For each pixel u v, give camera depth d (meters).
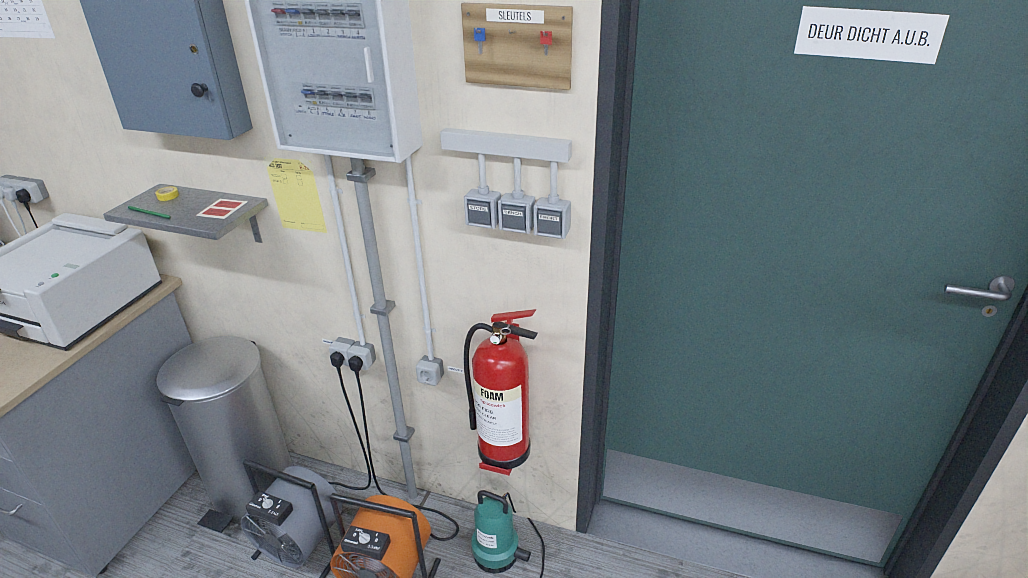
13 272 1.750
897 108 1.257
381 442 2.174
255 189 1.747
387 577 1.813
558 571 1.964
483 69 1.333
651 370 1.815
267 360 2.142
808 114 1.320
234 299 2.029
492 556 1.919
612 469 2.082
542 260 1.558
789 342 1.620
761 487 1.911
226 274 1.977
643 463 2.021
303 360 2.077
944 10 1.143
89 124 1.829
